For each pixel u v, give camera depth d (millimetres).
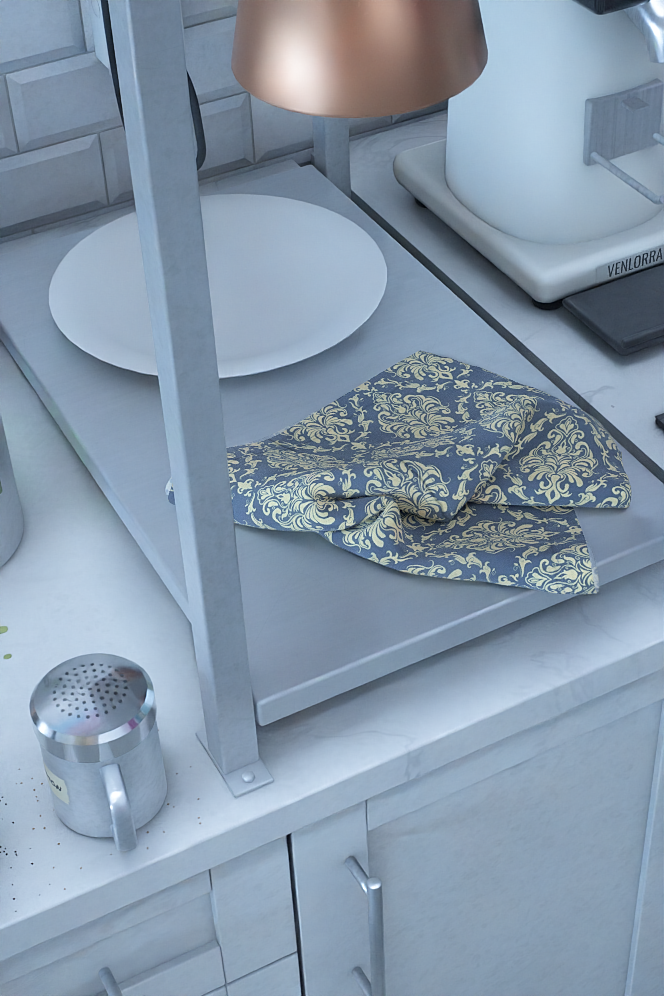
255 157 1617
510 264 1401
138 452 1188
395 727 1050
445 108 1695
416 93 904
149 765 973
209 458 867
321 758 1033
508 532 1097
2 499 1156
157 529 1123
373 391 1229
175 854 982
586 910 1317
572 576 1045
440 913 1215
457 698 1067
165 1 707
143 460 1181
